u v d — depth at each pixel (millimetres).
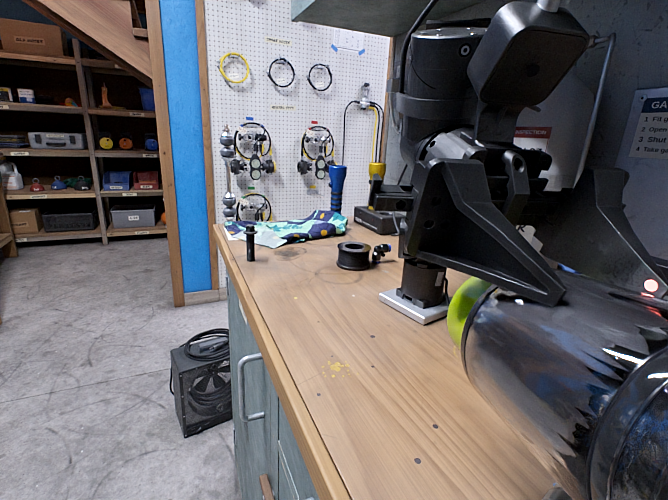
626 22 479
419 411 321
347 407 322
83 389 1564
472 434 299
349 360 389
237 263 657
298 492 438
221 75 2046
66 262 2967
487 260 183
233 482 1182
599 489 104
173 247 2193
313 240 818
